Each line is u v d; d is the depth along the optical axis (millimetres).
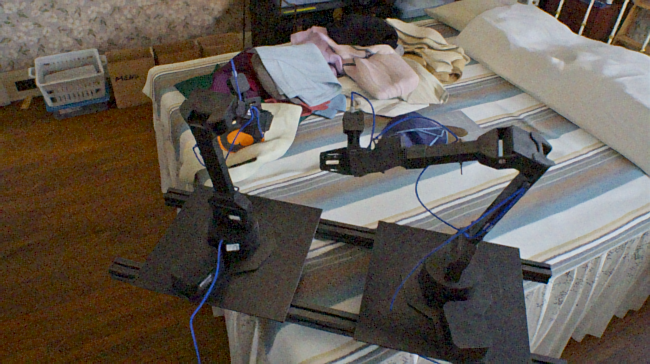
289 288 1124
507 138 870
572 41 2224
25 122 2846
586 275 1435
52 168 2519
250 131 1135
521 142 847
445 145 918
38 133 2762
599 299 1683
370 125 1774
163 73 2034
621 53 1945
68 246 2103
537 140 864
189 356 1723
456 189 1507
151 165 2572
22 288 1917
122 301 1893
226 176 1029
